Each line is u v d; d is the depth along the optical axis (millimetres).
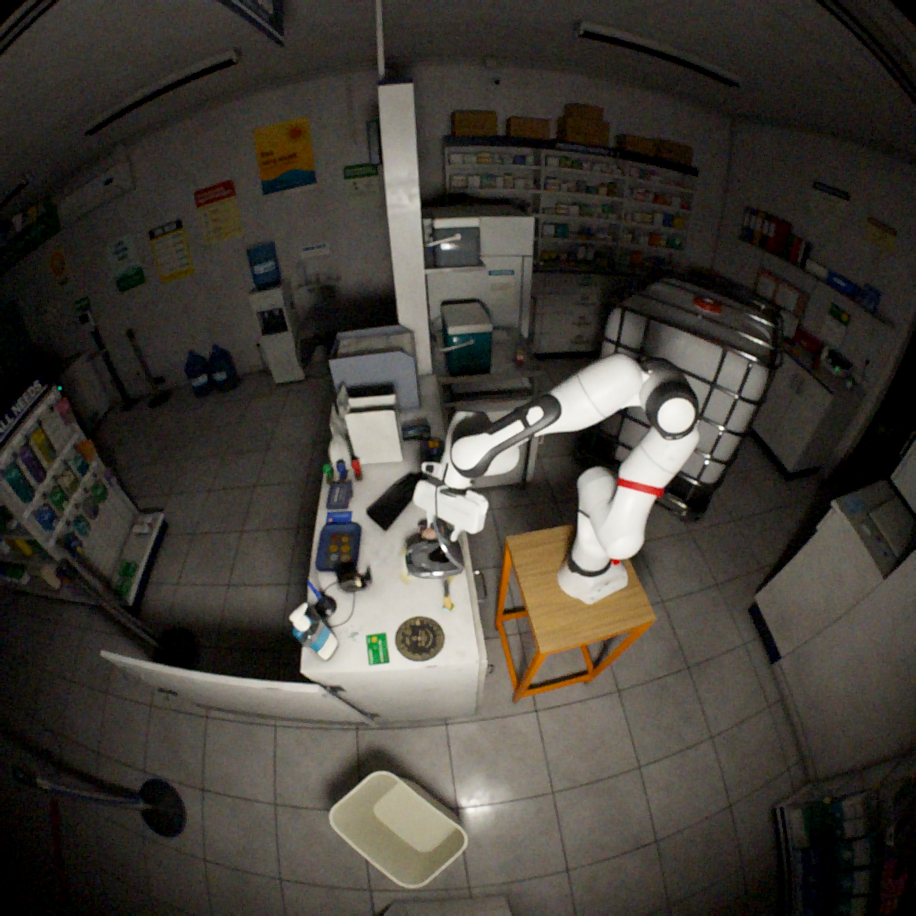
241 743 1297
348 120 2248
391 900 799
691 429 631
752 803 907
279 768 1236
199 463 2735
